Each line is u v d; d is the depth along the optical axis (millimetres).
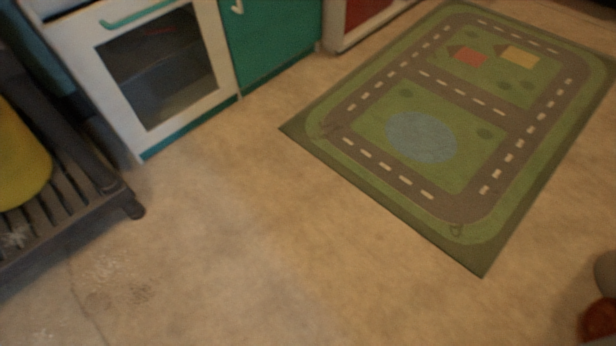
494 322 699
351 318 711
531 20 1284
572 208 839
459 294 732
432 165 917
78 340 702
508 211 833
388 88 1090
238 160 952
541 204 848
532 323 696
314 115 1033
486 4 1353
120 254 805
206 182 913
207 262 788
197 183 912
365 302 728
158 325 714
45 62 892
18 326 721
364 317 711
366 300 730
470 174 897
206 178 921
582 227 810
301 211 856
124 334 706
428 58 1168
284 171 926
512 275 751
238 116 1047
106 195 745
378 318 710
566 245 786
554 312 706
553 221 821
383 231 819
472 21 1282
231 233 827
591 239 793
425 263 772
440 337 686
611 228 807
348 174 908
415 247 794
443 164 918
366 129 995
